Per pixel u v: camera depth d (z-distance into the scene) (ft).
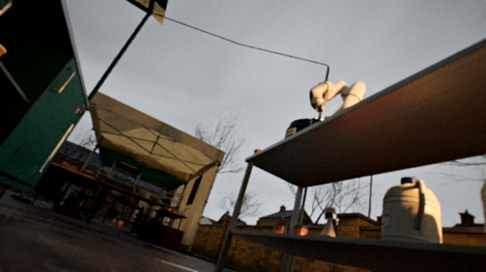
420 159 3.844
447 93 2.641
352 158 4.427
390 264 2.916
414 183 2.790
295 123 5.666
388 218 2.801
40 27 4.050
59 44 4.321
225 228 22.162
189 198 21.734
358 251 2.785
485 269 1.898
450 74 2.437
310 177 5.754
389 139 3.631
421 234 2.526
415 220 2.601
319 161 4.907
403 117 3.149
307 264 11.791
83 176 14.737
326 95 5.005
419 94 2.760
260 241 4.928
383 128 3.453
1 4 2.522
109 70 7.155
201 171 23.075
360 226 10.066
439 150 3.516
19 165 4.511
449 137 3.224
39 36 4.285
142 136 23.698
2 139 3.704
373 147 3.932
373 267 3.531
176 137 17.315
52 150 5.687
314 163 5.051
